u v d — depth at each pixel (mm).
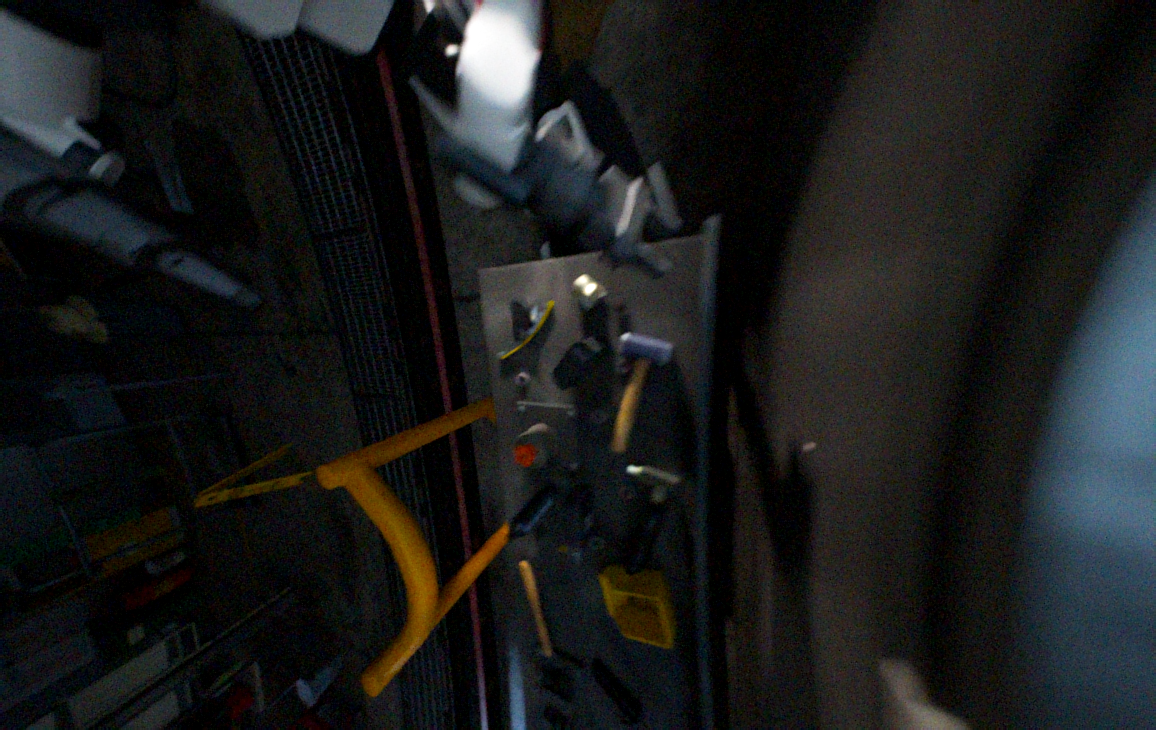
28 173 407
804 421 546
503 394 819
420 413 2296
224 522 4449
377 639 3393
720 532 1570
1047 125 187
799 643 616
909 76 338
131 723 3318
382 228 2017
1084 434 169
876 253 336
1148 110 163
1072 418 169
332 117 2086
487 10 400
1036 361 182
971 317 206
